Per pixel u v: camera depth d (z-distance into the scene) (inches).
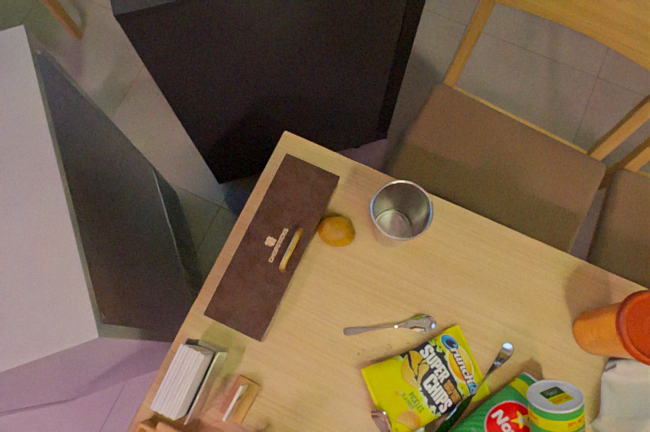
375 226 30.04
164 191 55.47
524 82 67.41
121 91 66.97
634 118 41.70
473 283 32.36
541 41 68.98
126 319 31.07
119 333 29.21
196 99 43.18
